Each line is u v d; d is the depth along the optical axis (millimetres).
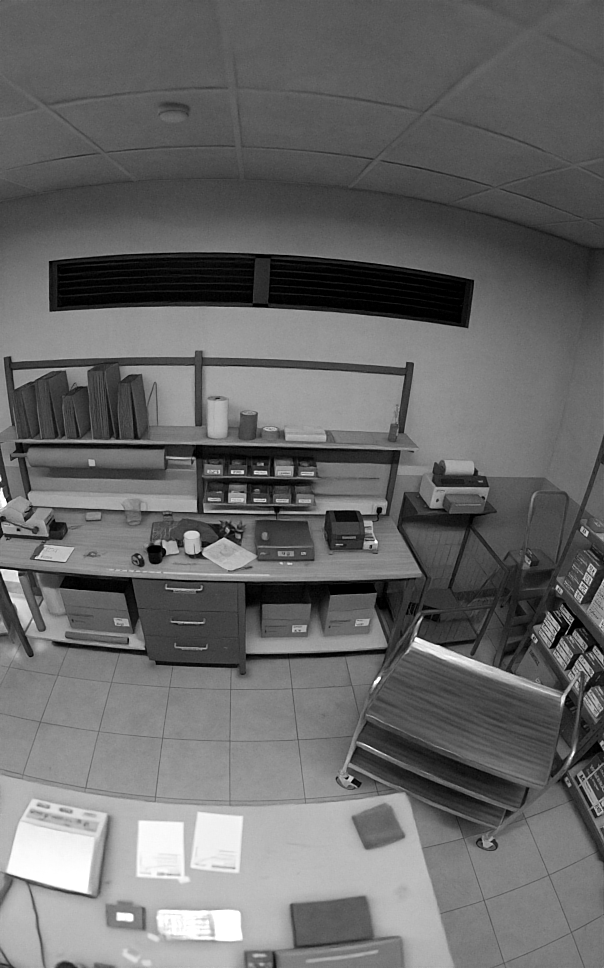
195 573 2206
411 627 1803
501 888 1218
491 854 1417
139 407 2281
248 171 1827
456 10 433
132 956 550
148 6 455
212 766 1955
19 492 2635
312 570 2312
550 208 1655
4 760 1674
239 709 2349
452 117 954
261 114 1099
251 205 2060
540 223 2009
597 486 2400
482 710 1613
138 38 574
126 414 2201
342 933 673
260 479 2742
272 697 2459
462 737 1487
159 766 1903
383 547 2560
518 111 798
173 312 2275
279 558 2358
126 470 2651
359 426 2678
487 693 1703
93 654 2591
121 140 1259
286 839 1001
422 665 1887
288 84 871
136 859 863
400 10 472
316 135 1284
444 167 1458
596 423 2411
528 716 1552
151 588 2243
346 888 840
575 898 1038
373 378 2554
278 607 2583
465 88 753
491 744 1438
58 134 1076
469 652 2854
